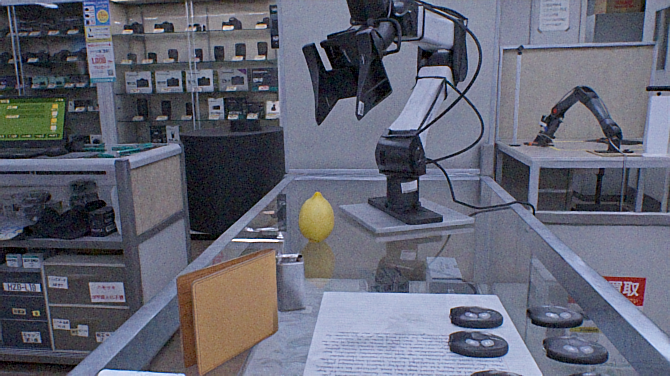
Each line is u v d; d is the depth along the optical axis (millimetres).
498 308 592
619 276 1517
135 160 2054
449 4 1362
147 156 2160
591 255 1518
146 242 2176
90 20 3866
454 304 606
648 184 4461
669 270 1490
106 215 2101
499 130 3822
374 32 730
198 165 2737
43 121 2335
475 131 1446
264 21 3852
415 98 1017
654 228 1473
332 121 1490
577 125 3743
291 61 1457
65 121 2324
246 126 2878
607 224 1493
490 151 1422
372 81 758
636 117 3676
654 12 4411
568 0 3831
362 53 734
